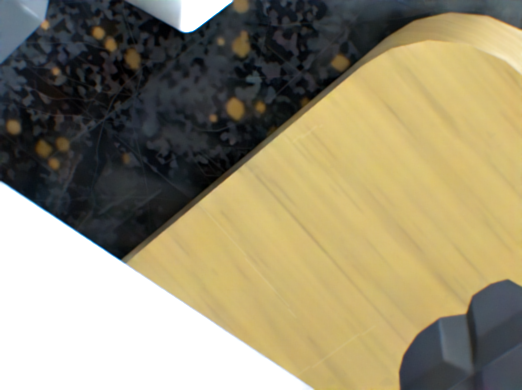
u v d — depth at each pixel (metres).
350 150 0.253
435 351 0.158
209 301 0.272
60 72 0.285
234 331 0.273
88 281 0.084
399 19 0.260
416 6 0.259
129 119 0.284
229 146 0.280
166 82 0.279
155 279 0.274
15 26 0.116
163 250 0.271
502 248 0.251
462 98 0.243
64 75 0.285
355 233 0.258
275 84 0.272
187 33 0.274
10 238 0.081
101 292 0.085
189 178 0.285
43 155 0.293
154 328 0.086
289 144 0.256
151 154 0.285
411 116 0.247
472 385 0.152
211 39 0.273
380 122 0.249
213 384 0.087
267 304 0.269
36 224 0.085
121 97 0.283
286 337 0.270
